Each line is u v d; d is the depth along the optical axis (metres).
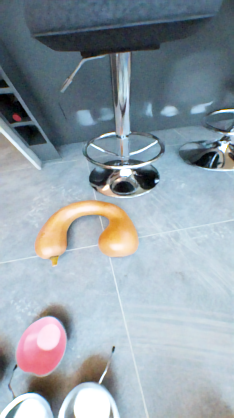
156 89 0.818
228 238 0.534
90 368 0.355
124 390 0.330
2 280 0.499
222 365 0.343
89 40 0.204
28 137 0.803
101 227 0.603
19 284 0.487
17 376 0.355
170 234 0.561
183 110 0.976
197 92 0.877
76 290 0.463
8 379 0.353
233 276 0.456
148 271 0.483
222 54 0.718
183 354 0.358
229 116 1.095
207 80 0.822
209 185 0.707
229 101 0.974
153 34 0.199
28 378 0.352
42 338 0.392
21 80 0.628
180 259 0.500
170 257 0.507
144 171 0.754
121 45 0.212
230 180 0.718
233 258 0.490
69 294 0.458
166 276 0.470
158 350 0.366
